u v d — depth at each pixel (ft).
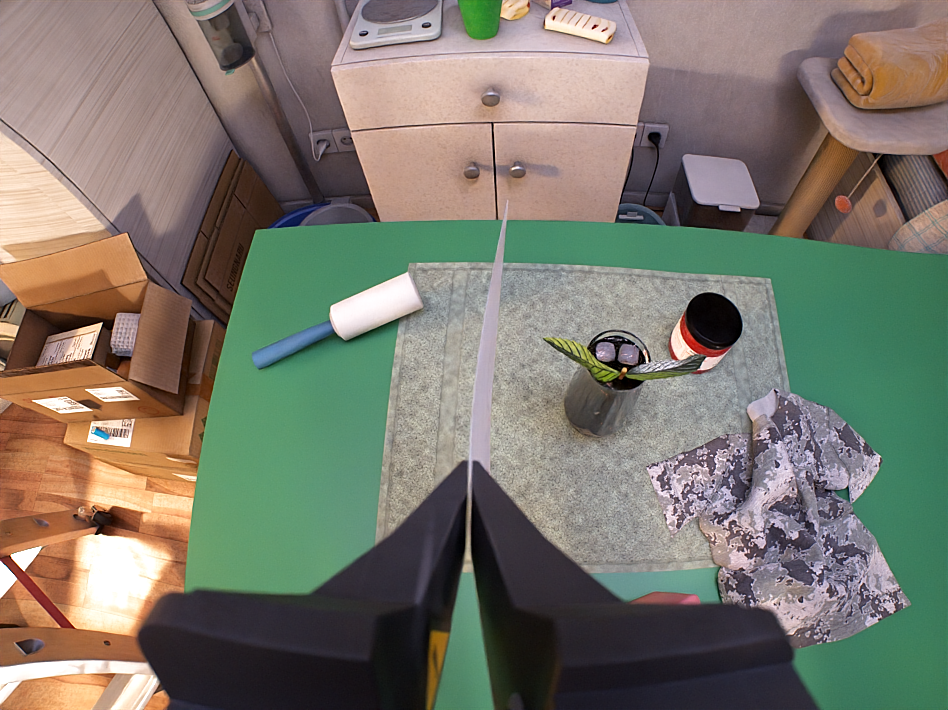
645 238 2.107
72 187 2.340
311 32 3.238
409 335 1.981
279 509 1.754
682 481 1.672
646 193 4.605
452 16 2.432
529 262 2.091
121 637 2.609
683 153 4.317
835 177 3.311
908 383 1.750
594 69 2.261
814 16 2.805
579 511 1.678
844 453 1.628
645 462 1.726
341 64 2.316
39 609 3.714
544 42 2.267
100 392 2.674
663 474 1.690
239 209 4.274
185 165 3.507
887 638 1.382
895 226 3.295
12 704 3.426
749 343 1.871
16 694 3.451
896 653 1.363
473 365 1.914
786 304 1.942
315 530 1.718
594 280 2.024
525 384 1.871
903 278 1.957
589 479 1.718
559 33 2.302
